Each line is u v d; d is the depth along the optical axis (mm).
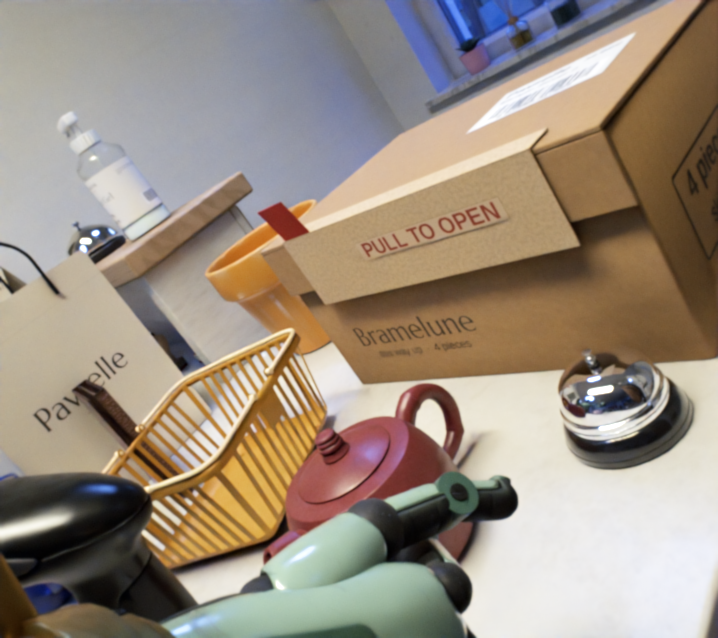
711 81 393
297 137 2049
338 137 2167
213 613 152
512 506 211
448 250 400
